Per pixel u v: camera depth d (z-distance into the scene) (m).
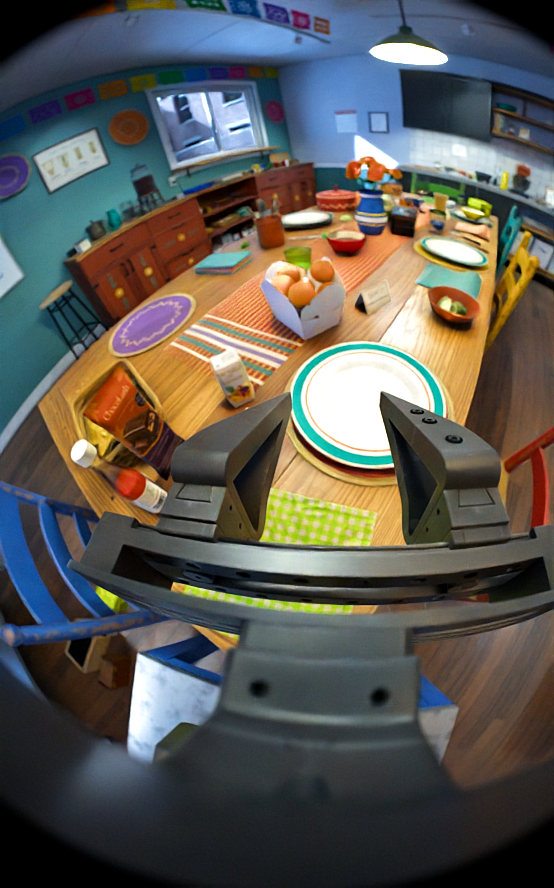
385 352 0.463
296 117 1.995
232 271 0.755
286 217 0.990
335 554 0.061
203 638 0.464
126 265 1.719
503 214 1.554
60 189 1.059
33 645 0.800
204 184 1.883
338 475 0.381
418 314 0.548
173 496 0.078
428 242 0.732
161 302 0.739
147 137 1.264
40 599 0.265
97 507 0.410
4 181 0.596
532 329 1.488
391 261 0.700
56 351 1.891
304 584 0.064
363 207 0.736
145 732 0.205
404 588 0.072
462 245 0.721
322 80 1.317
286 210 2.755
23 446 1.628
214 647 0.473
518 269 1.946
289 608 0.300
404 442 0.116
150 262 1.890
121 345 0.652
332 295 0.462
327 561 0.060
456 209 1.113
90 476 0.447
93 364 0.646
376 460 0.362
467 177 1.632
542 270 1.697
